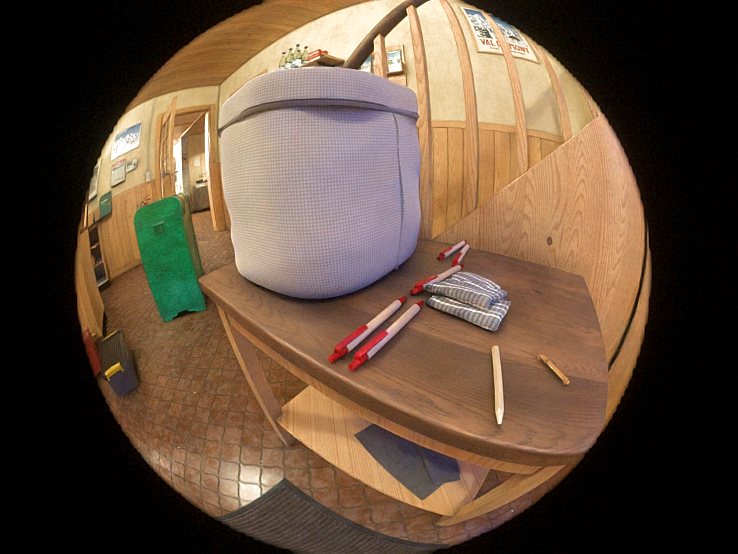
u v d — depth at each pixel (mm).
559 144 900
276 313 305
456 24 298
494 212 477
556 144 913
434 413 168
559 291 317
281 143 234
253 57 1925
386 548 272
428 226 598
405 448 510
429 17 884
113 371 566
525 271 391
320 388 299
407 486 403
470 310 269
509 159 1145
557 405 141
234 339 457
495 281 362
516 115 360
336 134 247
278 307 318
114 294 1588
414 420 171
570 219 369
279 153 237
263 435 693
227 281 393
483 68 954
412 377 206
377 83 245
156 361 935
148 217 1028
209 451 568
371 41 445
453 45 962
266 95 211
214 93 2512
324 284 302
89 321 698
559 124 838
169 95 1842
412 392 190
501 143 1133
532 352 211
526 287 338
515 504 310
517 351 217
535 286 338
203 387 856
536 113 907
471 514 234
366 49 469
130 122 1411
